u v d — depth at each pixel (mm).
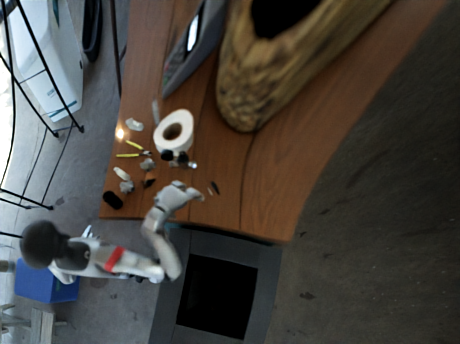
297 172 440
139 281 1640
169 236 737
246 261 609
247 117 451
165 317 784
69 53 1496
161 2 568
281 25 418
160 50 573
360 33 412
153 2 579
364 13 383
